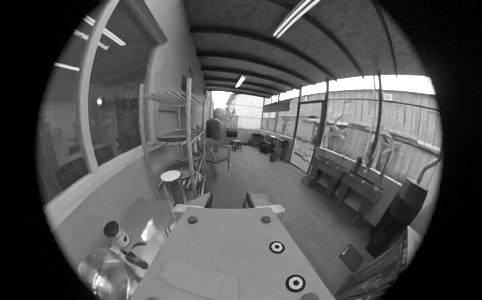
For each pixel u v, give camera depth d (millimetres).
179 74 1071
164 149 950
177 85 1096
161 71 644
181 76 1157
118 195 304
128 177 413
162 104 819
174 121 1185
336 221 1012
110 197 243
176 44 700
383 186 618
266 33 990
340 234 772
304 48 1109
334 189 1569
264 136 5373
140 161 552
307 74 2028
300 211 1366
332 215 1151
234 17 700
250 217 58
